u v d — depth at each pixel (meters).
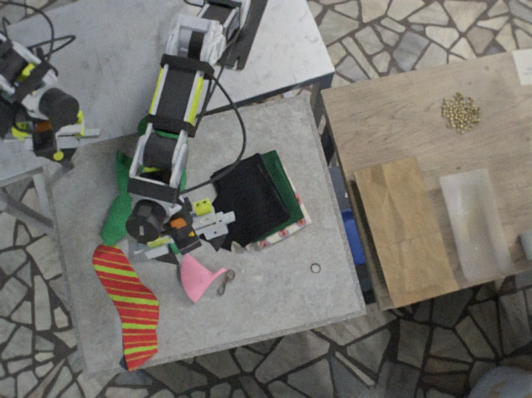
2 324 2.162
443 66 1.483
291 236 1.400
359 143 1.444
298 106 1.460
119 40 1.545
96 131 1.310
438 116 1.458
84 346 1.350
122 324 1.359
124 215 1.385
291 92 2.192
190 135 1.166
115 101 1.513
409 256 1.366
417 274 1.359
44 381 2.124
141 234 1.141
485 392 1.925
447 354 2.148
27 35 1.549
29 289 2.189
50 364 2.136
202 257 1.390
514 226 1.407
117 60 1.535
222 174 1.135
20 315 2.169
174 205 1.210
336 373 2.136
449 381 2.129
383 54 2.367
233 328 1.360
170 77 1.136
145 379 2.129
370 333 2.164
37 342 2.151
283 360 2.145
